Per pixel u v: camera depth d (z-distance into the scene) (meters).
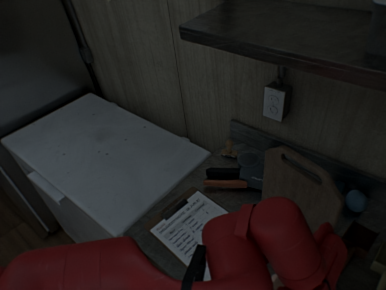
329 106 0.936
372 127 0.887
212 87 1.226
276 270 0.453
